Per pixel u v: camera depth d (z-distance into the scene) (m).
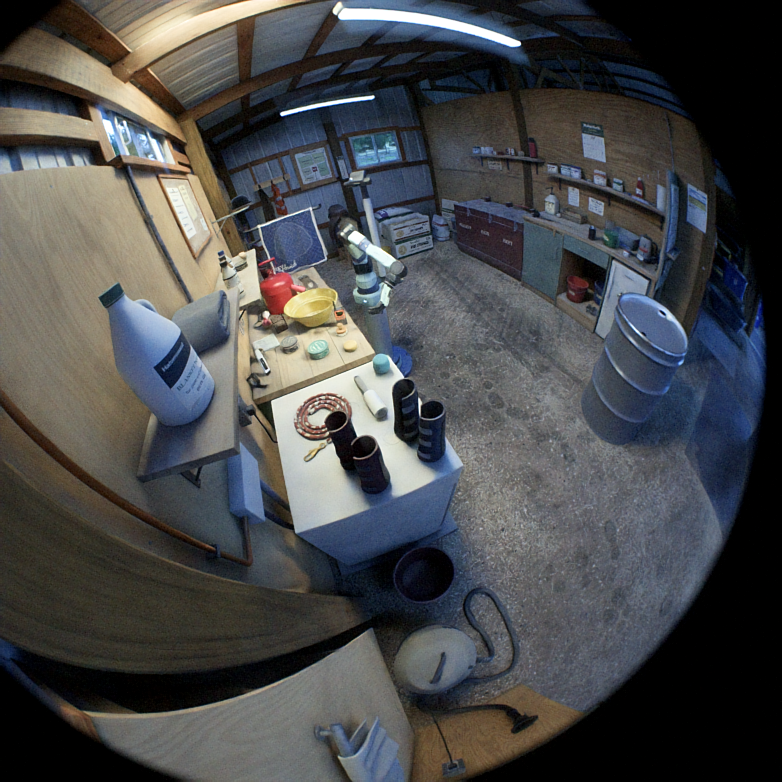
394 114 3.440
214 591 0.252
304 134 3.461
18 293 0.210
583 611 0.509
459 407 1.881
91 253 0.406
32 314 0.237
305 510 0.776
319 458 0.911
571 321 2.072
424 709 0.450
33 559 0.074
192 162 1.634
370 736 0.139
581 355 1.756
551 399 1.616
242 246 2.159
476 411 1.805
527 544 1.015
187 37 0.451
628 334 0.868
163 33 0.391
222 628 0.214
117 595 0.127
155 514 0.367
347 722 0.203
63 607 0.071
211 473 0.630
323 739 0.119
